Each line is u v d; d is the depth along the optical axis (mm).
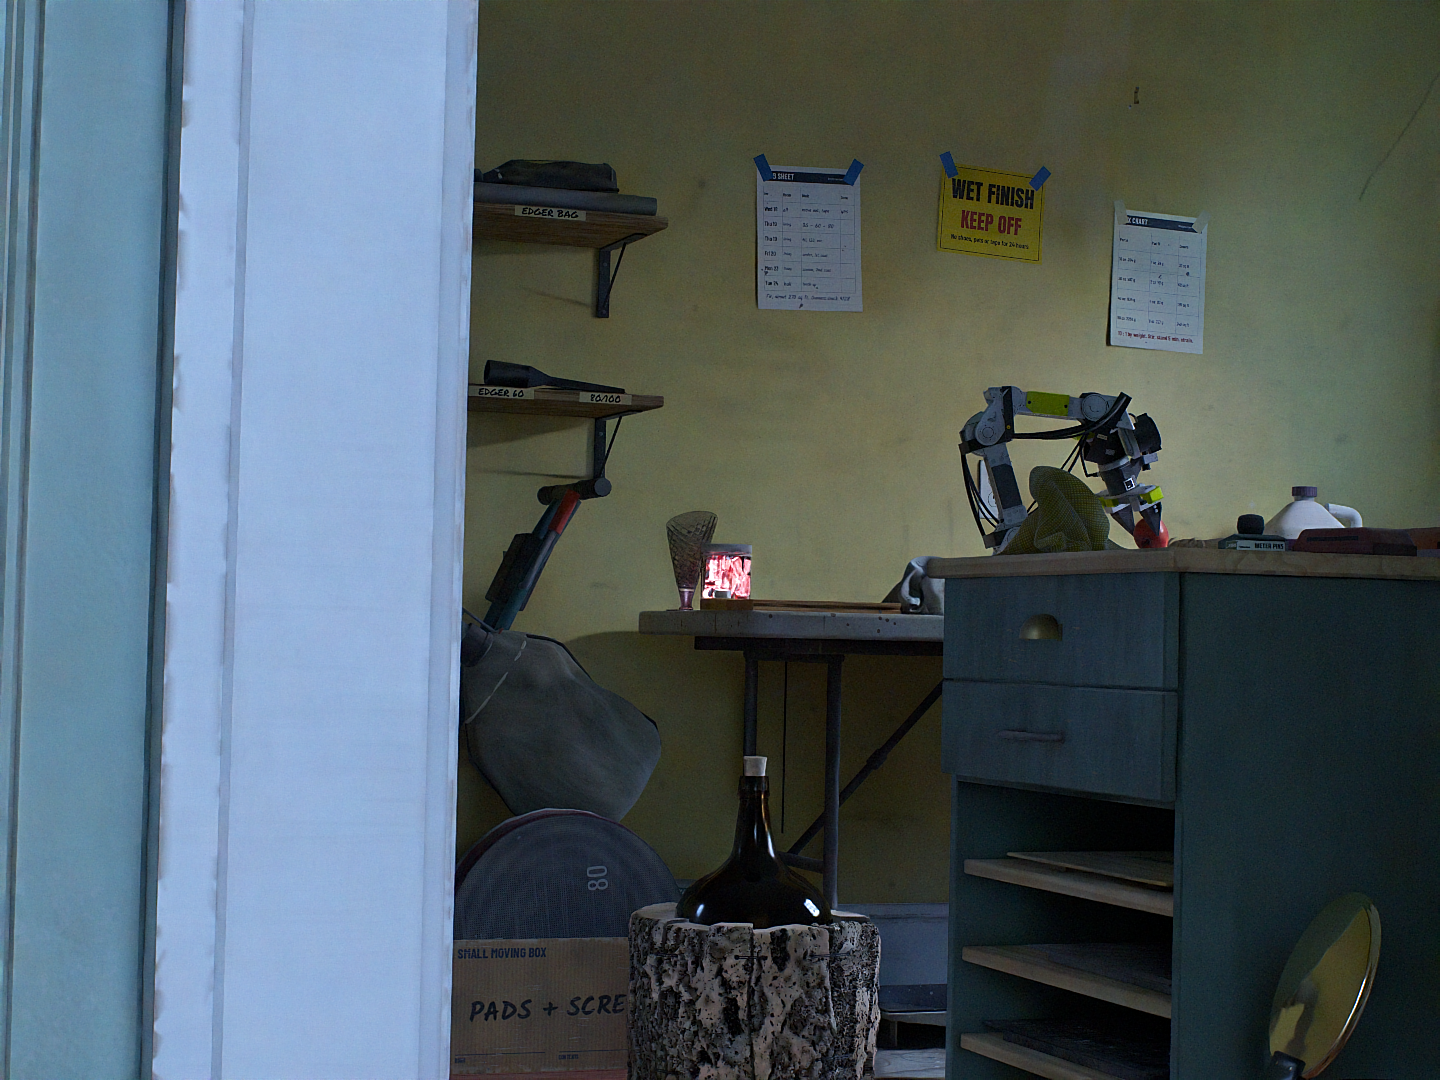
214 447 728
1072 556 2986
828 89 5114
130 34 744
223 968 730
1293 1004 2631
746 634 4368
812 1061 3694
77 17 739
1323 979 2589
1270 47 5460
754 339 5048
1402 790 2894
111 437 740
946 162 5194
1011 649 3149
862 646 4482
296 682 740
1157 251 5353
